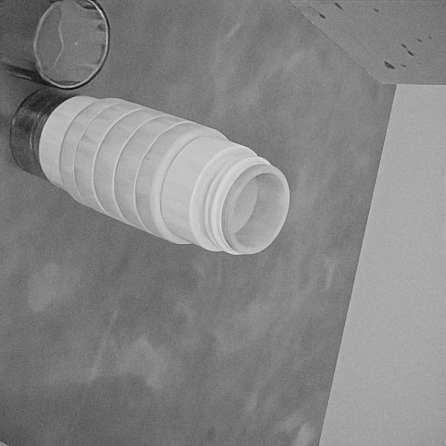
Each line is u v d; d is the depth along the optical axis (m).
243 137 0.565
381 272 0.804
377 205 0.804
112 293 0.530
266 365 0.633
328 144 0.617
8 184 0.469
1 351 0.491
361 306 0.817
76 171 0.430
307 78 0.588
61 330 0.513
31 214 0.482
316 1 0.123
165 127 0.413
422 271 0.781
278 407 0.653
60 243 0.498
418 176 0.780
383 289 0.803
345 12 0.122
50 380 0.517
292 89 0.582
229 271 0.587
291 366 0.650
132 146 0.412
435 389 0.777
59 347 0.516
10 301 0.487
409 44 0.120
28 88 0.462
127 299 0.538
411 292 0.788
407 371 0.792
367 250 0.811
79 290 0.514
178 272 0.559
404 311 0.792
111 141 0.419
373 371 0.812
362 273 0.815
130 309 0.542
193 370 0.588
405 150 0.787
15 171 0.470
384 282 0.802
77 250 0.507
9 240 0.477
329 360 0.677
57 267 0.501
